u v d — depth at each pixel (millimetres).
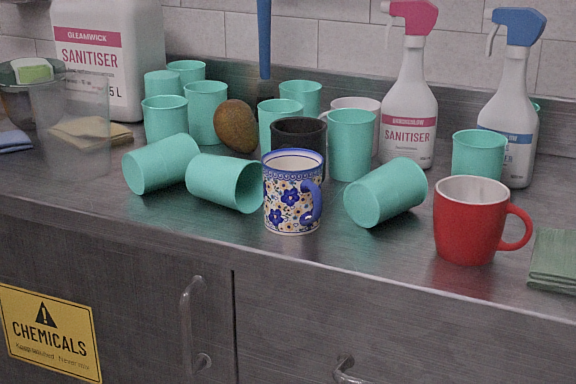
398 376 911
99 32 1314
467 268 876
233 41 1431
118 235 1010
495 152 987
